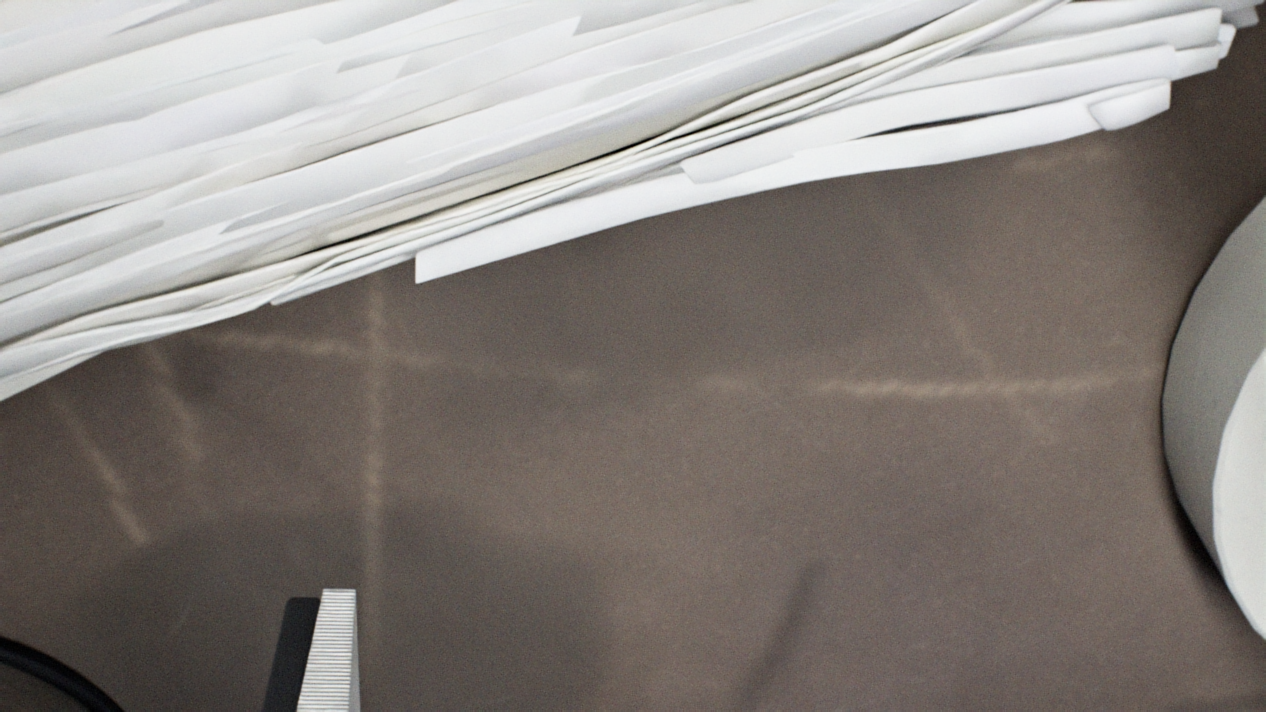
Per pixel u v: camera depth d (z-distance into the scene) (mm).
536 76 300
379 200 310
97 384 386
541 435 404
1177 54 309
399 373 394
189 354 386
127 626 411
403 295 387
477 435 402
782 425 410
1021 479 423
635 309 394
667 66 300
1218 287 401
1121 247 402
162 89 298
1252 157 397
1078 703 451
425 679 426
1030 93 309
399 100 301
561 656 427
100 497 397
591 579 420
